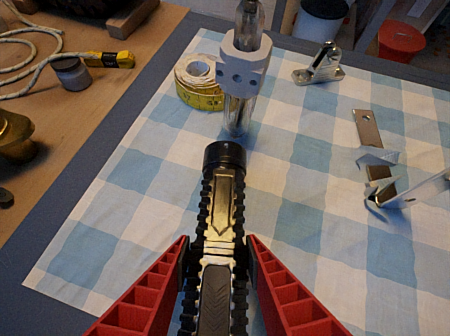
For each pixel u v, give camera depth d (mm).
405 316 141
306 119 215
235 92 145
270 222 165
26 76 454
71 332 129
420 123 220
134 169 180
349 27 1094
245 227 162
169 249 120
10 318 131
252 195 175
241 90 142
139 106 212
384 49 1250
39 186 346
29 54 486
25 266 144
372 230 166
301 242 159
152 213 164
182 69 210
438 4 1271
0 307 133
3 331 128
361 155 189
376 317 140
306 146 200
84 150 186
